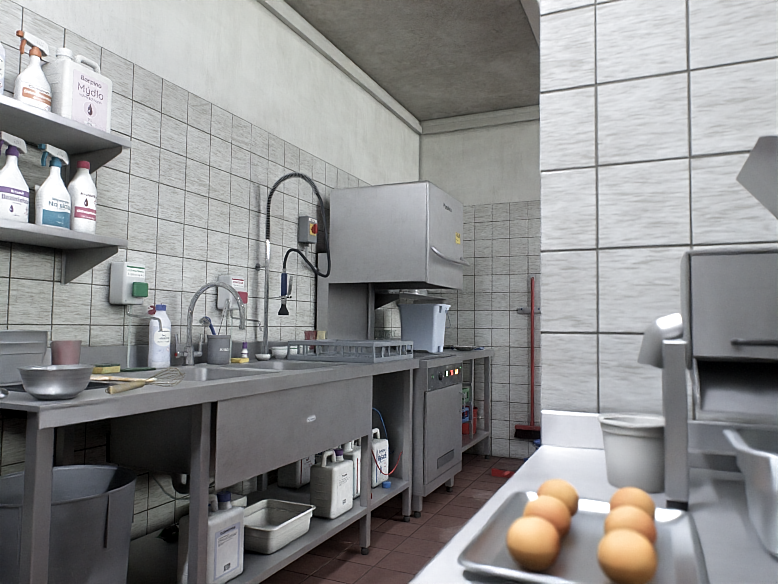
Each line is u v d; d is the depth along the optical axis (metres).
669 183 0.996
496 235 4.876
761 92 0.947
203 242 2.681
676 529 0.596
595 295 1.034
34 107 1.673
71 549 1.446
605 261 1.031
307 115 3.518
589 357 1.033
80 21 2.121
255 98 3.056
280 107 3.262
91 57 2.154
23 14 1.922
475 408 4.687
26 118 1.706
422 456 3.197
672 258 0.987
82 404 1.324
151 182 2.406
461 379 3.785
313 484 2.548
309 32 3.475
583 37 1.068
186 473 1.829
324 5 3.349
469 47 3.831
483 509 0.666
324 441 2.315
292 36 3.380
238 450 1.836
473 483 3.945
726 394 0.676
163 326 2.324
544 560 0.481
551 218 1.073
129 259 2.300
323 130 3.688
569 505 0.608
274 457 2.010
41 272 1.968
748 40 0.959
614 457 0.761
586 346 1.036
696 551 0.508
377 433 3.178
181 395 1.602
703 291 0.692
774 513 0.522
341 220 3.492
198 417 1.721
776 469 0.515
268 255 3.017
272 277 3.164
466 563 0.477
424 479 3.189
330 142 3.767
